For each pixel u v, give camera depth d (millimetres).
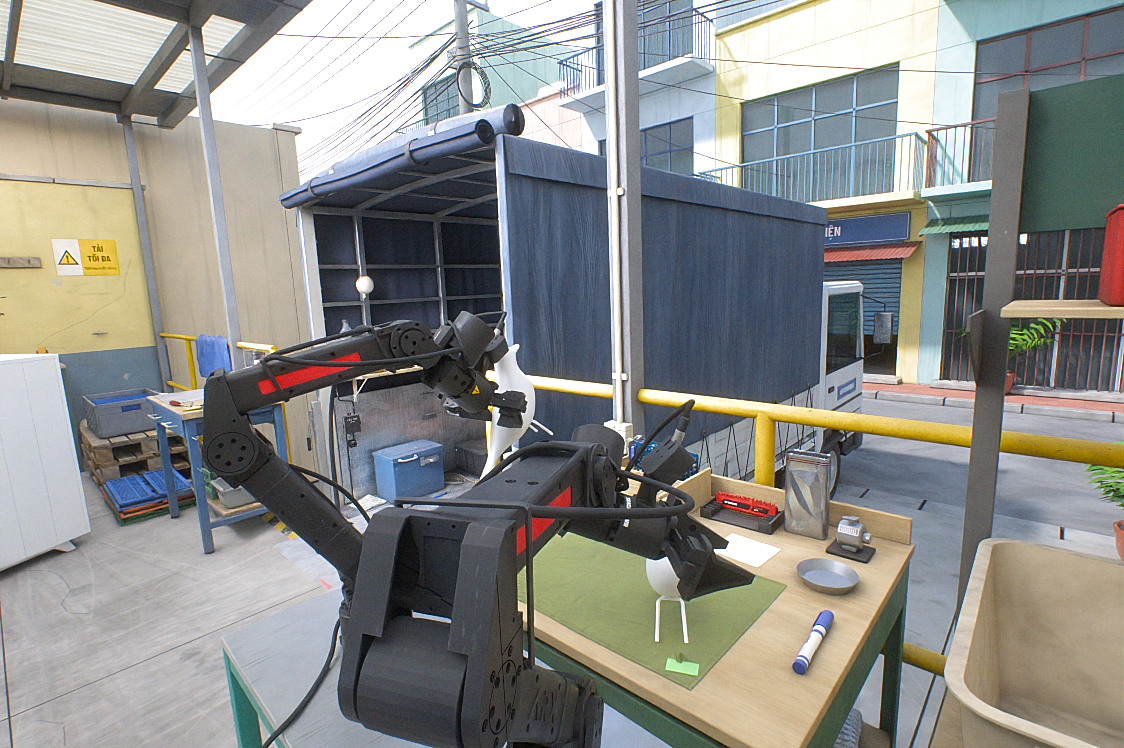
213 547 2809
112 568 2680
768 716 612
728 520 1109
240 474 662
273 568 2624
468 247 3993
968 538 884
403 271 3624
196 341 4100
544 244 2058
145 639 2102
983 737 533
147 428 3882
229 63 3755
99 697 1796
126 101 4493
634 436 1404
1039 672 820
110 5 3132
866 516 1025
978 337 790
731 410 1226
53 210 4443
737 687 658
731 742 591
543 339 2099
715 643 739
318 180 2639
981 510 867
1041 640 818
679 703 637
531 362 2054
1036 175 786
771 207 3521
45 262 4434
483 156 2324
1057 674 806
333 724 637
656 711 663
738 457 3526
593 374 2339
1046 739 483
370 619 295
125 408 3793
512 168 1895
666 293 2699
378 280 3492
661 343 2709
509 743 499
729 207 3081
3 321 4281
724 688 658
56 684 1864
